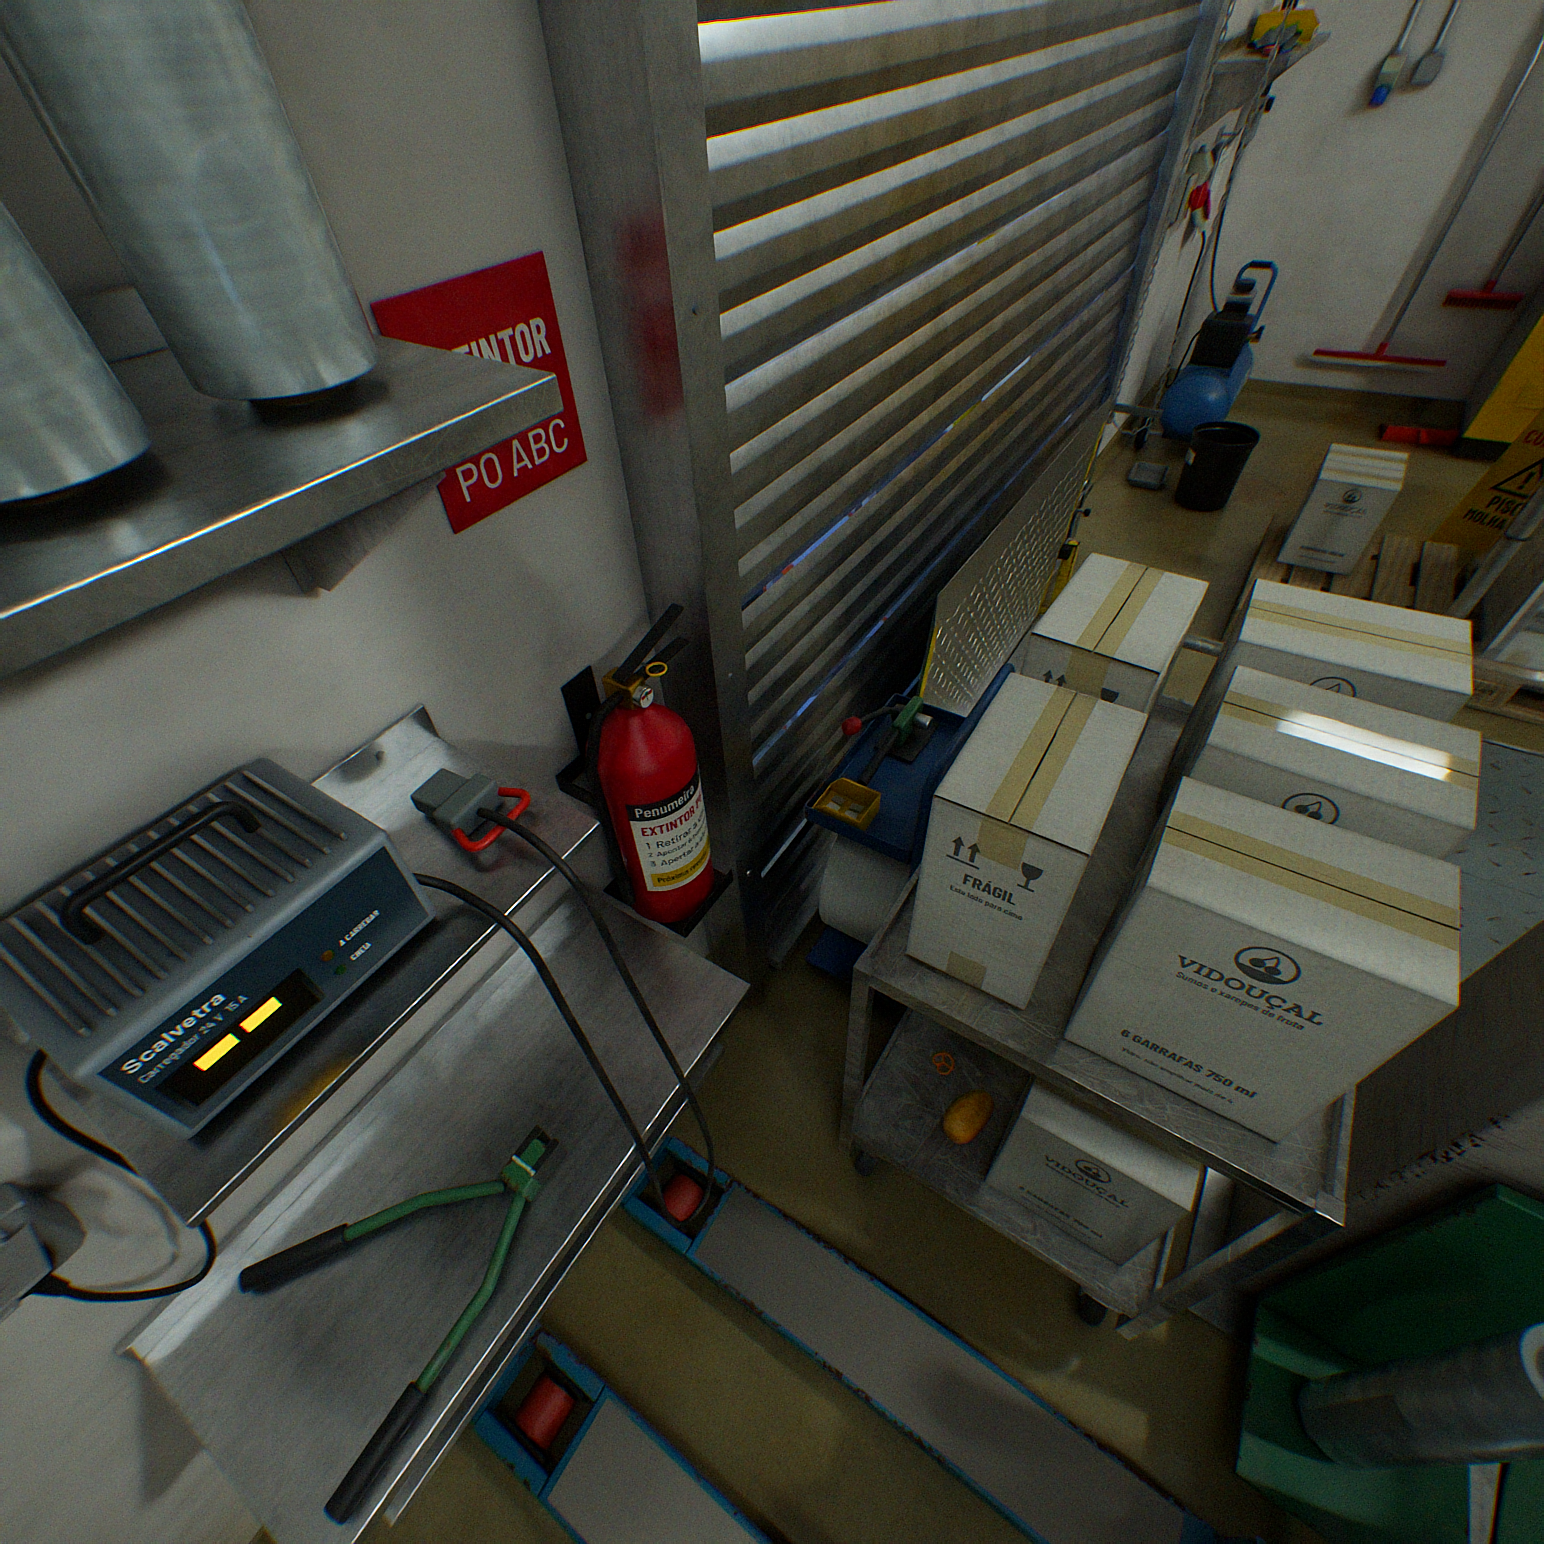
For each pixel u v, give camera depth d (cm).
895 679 196.7
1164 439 395.1
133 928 55.4
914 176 120.8
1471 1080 91.7
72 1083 61.3
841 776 156.4
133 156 36.0
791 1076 171.0
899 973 98.3
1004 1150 119.7
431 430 42.7
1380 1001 63.3
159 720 63.5
